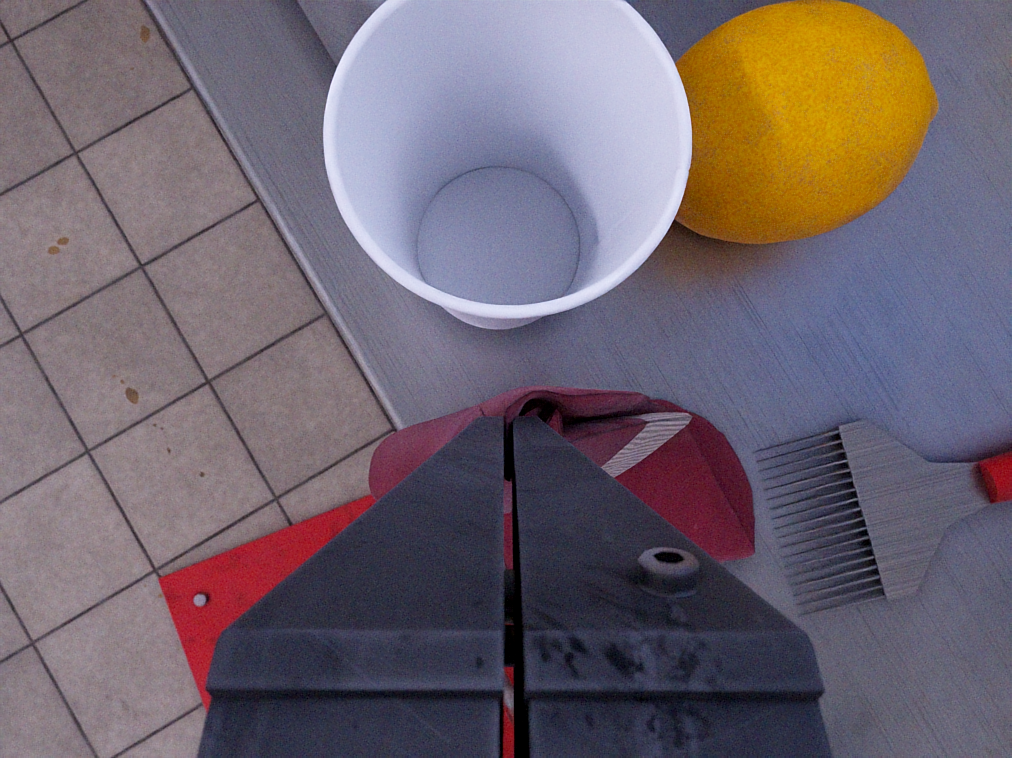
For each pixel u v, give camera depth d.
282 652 0.066
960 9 0.298
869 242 0.291
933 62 0.296
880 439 0.280
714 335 0.287
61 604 1.099
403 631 0.067
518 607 0.091
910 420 0.287
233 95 0.288
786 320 0.288
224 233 1.140
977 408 0.288
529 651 0.066
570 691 0.064
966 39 0.297
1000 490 0.271
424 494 0.104
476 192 0.281
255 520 1.114
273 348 1.131
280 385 1.128
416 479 0.111
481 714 0.064
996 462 0.275
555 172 0.271
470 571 0.079
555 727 0.063
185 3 0.290
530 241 0.280
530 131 0.253
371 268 0.285
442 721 0.064
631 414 0.230
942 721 0.280
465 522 0.094
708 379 0.286
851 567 0.283
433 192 0.277
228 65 0.289
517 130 0.254
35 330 1.124
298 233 0.286
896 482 0.279
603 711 0.064
